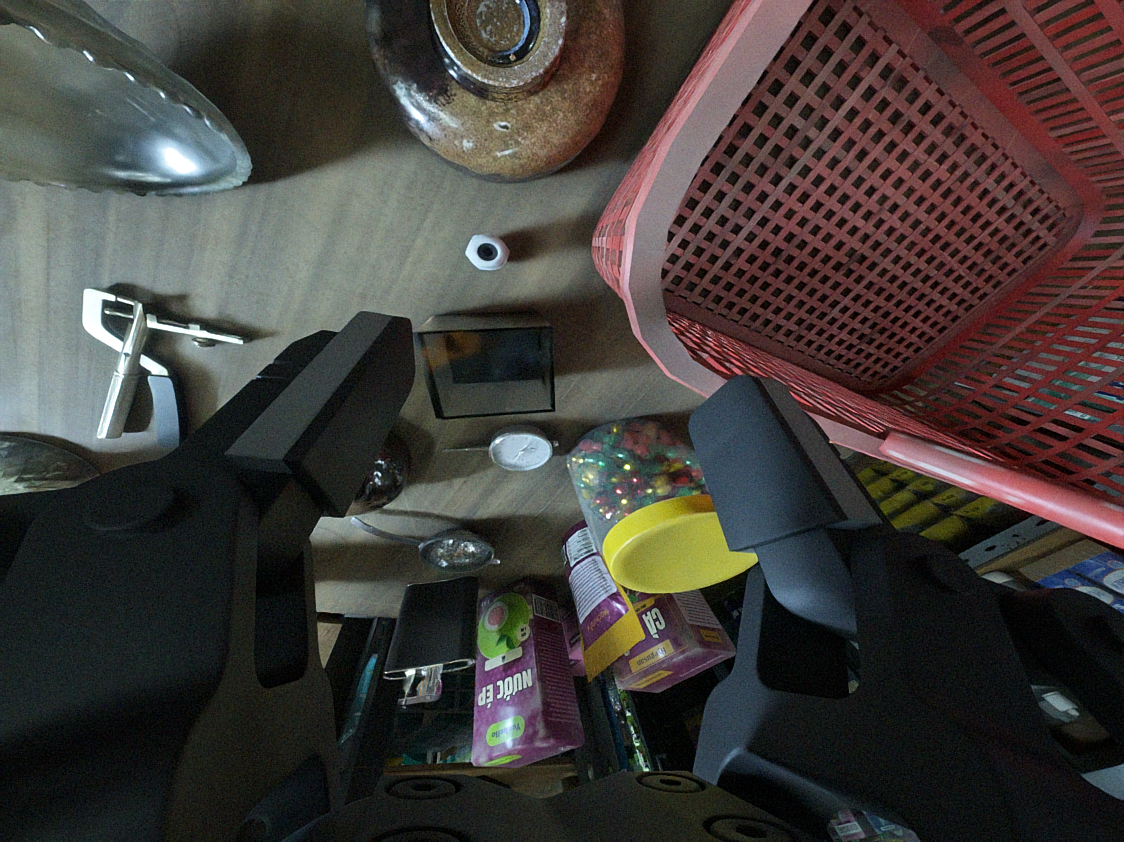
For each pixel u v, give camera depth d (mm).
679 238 257
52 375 262
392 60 159
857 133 234
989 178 260
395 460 301
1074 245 296
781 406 61
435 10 139
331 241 235
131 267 230
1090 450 1000
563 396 329
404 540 381
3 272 223
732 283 284
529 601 456
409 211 231
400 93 167
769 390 64
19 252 218
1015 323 310
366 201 225
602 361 313
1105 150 237
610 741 495
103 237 219
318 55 186
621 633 314
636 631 299
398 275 252
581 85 169
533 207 238
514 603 466
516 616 448
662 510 233
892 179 252
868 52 210
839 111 225
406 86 164
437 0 137
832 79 216
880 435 121
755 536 56
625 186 173
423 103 167
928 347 344
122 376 257
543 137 180
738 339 310
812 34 203
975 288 317
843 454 427
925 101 231
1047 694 704
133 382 264
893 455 118
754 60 59
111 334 244
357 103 198
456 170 221
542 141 181
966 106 232
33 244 217
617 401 340
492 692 388
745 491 61
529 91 164
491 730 357
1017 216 280
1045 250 299
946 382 334
